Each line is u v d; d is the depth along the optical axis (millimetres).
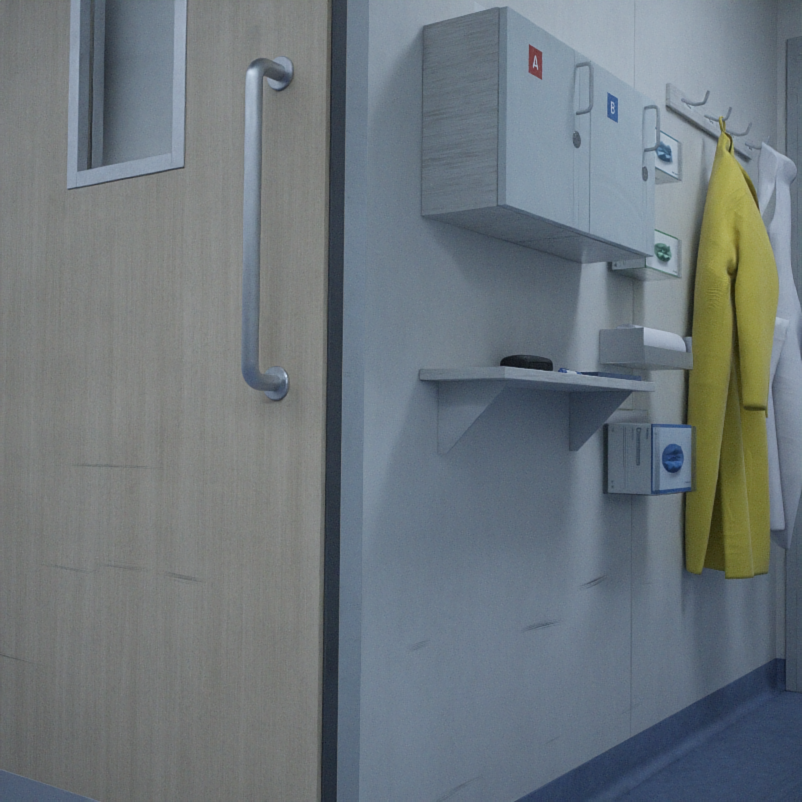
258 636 1386
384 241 1814
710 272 2848
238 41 1437
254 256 1333
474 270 2047
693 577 2968
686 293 2938
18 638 1680
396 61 1845
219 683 1424
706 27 3077
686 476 2604
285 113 1384
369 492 1776
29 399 1681
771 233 3249
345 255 1568
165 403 1500
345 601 1563
